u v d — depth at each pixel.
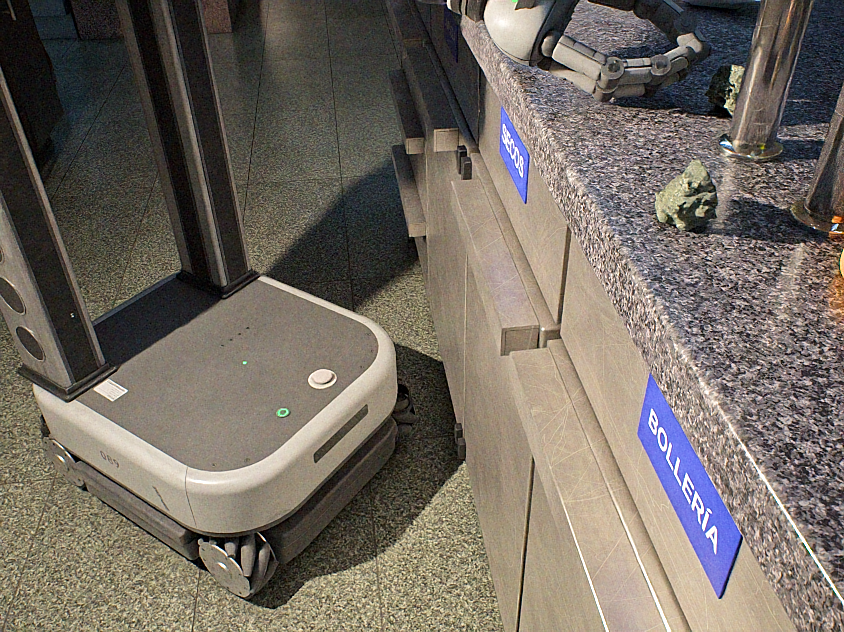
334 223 2.266
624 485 0.558
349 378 1.311
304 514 1.268
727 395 0.336
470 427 1.243
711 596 0.430
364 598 1.271
